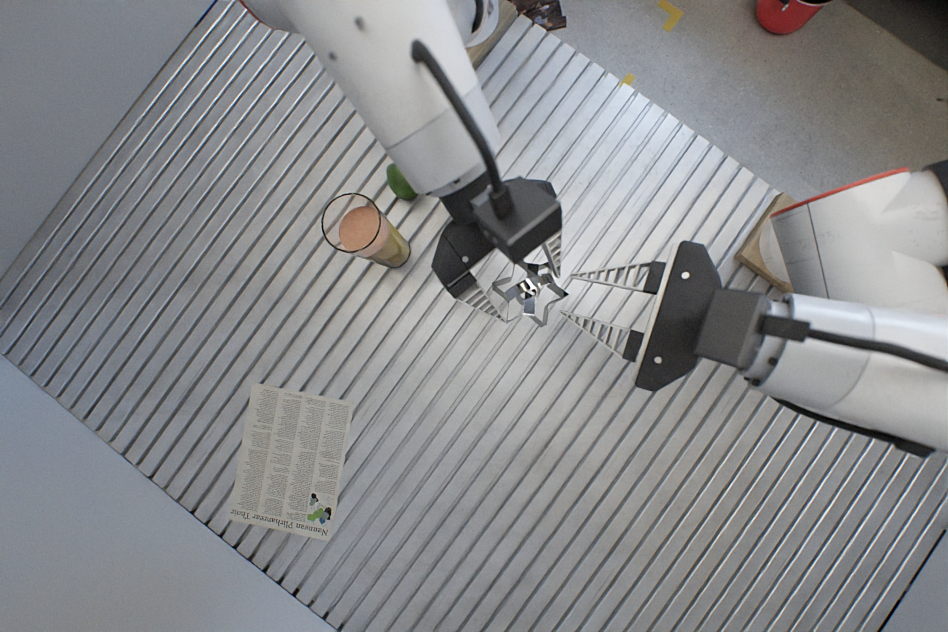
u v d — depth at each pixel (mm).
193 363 491
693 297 212
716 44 1274
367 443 484
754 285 491
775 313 173
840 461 478
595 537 487
